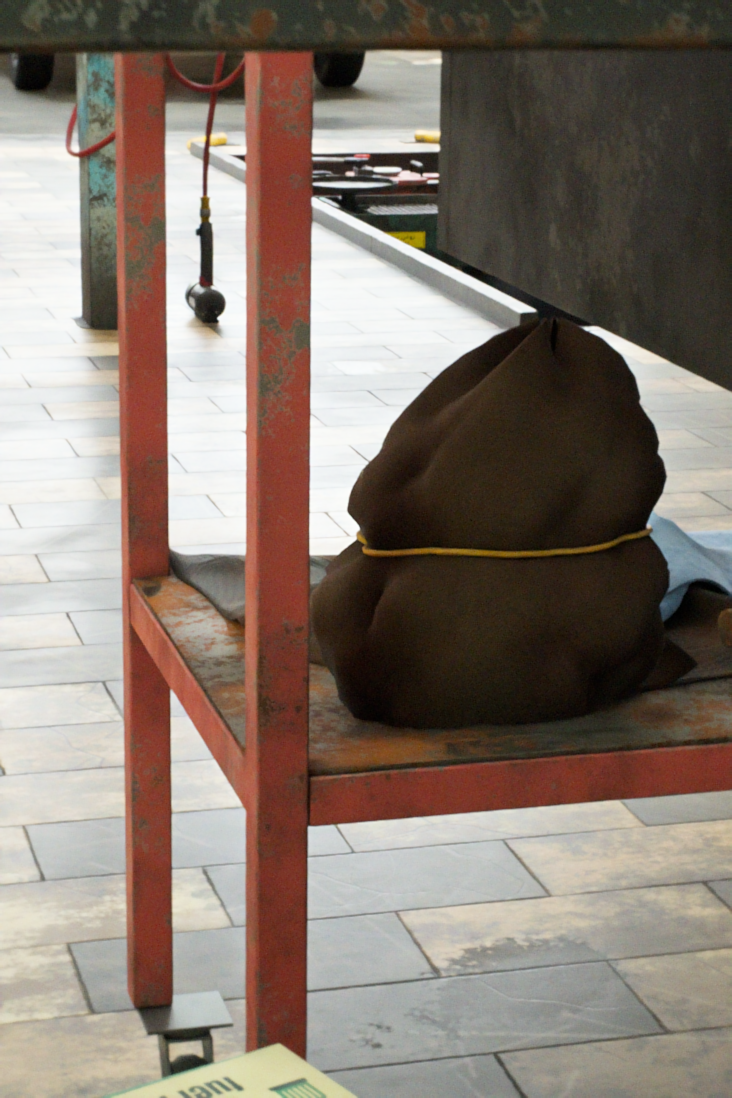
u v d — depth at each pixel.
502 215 0.945
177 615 1.648
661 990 2.098
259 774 1.355
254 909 1.380
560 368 1.427
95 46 0.303
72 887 2.296
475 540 1.406
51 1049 1.977
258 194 1.272
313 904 2.265
